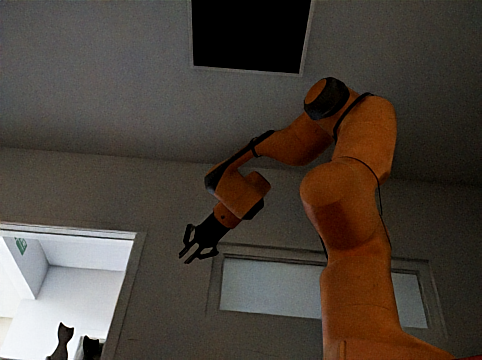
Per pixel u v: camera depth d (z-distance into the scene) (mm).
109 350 2159
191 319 2294
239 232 2673
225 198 1265
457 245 2683
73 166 2982
